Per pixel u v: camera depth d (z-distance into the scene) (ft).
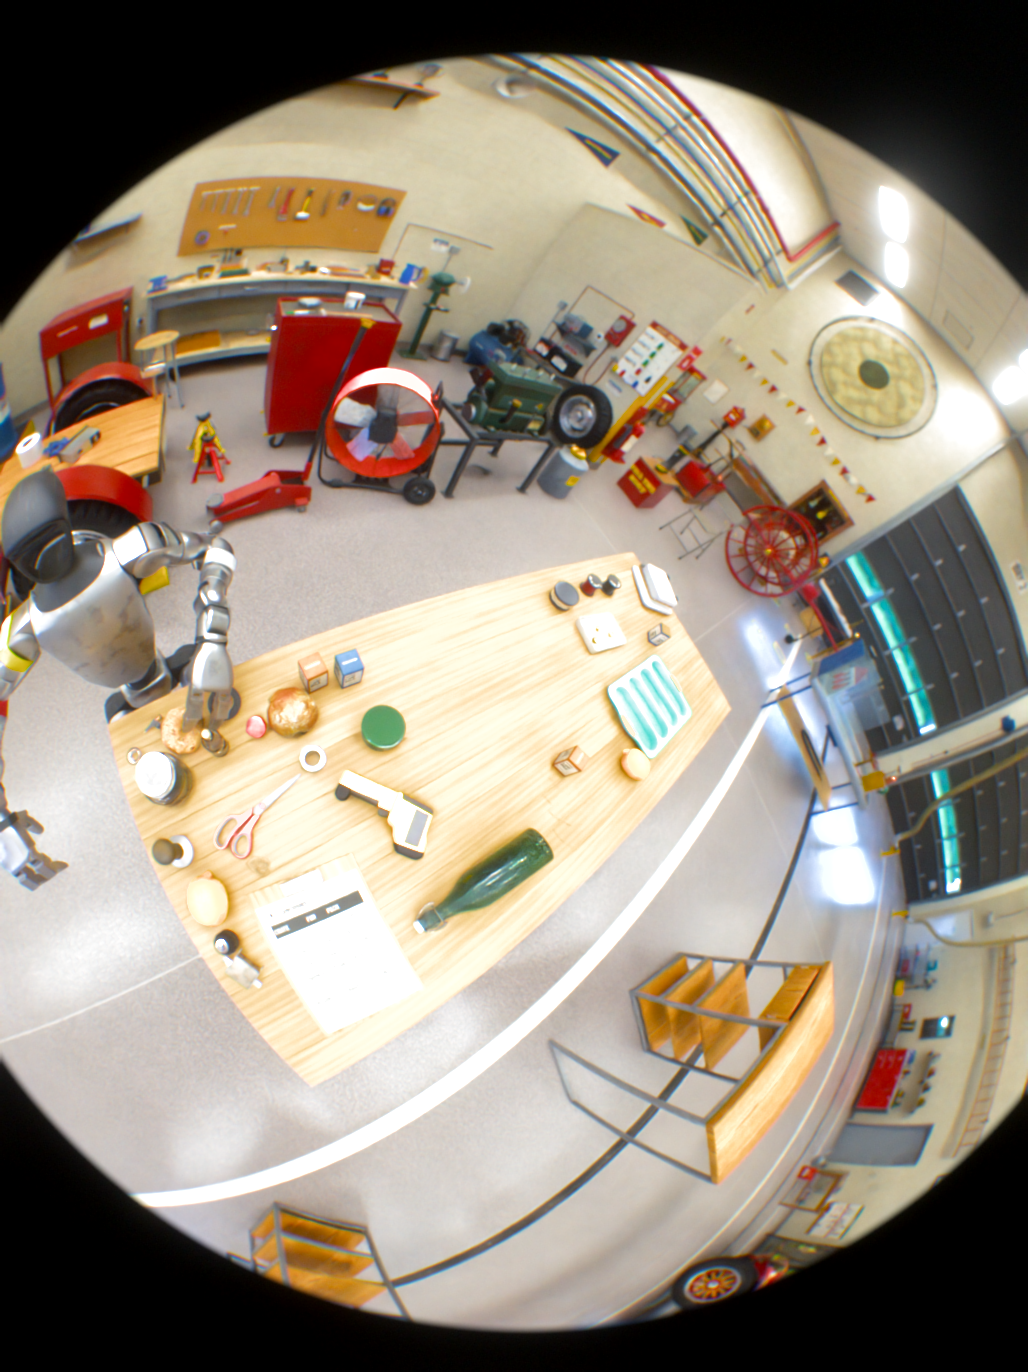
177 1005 2.170
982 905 11.553
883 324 7.529
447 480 7.781
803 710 13.653
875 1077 7.678
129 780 1.383
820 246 5.794
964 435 7.586
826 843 11.094
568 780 2.954
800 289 9.838
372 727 2.211
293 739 2.054
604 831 2.936
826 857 10.775
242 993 1.285
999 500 7.442
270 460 5.616
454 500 7.619
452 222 5.205
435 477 7.631
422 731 2.515
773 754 10.639
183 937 2.667
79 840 2.228
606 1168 3.179
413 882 2.096
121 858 2.559
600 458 11.234
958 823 14.322
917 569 13.755
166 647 3.765
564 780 2.935
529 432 7.296
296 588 5.145
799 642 16.922
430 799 2.364
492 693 2.911
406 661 2.648
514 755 2.801
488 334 10.033
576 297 8.123
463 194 4.167
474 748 2.662
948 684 13.985
